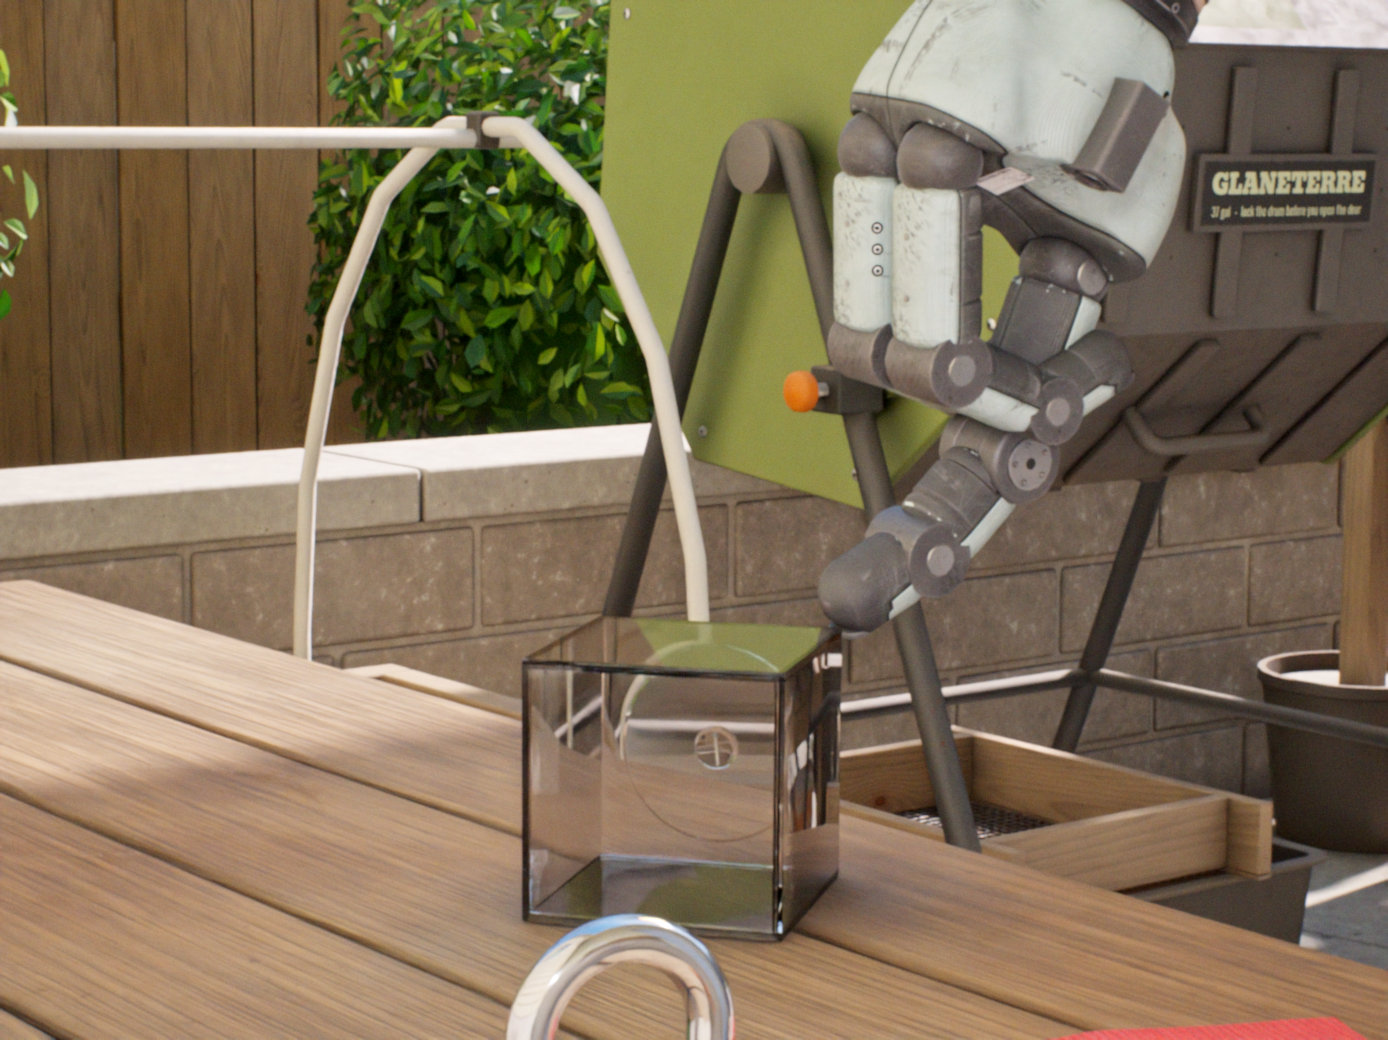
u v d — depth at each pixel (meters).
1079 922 0.858
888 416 2.337
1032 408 0.905
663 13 2.527
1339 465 3.496
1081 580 3.249
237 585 2.609
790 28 2.397
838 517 3.025
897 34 0.890
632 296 2.159
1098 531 3.253
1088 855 2.413
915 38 0.882
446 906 0.871
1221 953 0.827
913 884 0.900
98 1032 0.750
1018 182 0.904
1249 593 3.422
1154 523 3.305
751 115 2.444
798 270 2.411
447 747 1.091
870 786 2.684
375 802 1.003
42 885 0.892
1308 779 3.215
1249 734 3.443
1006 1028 0.758
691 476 2.901
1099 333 0.925
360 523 2.677
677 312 2.543
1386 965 2.781
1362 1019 0.767
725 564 2.944
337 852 0.934
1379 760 3.179
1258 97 2.333
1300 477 3.448
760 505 2.961
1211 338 2.364
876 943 0.835
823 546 3.017
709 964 0.455
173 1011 0.768
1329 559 3.496
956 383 0.887
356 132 2.228
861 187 0.898
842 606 0.908
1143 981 0.800
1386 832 3.198
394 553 2.705
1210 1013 0.772
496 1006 0.774
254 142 2.177
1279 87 2.345
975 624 3.157
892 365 0.897
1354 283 2.445
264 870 0.911
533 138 2.242
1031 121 0.877
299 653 2.577
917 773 2.718
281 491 2.624
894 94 0.882
